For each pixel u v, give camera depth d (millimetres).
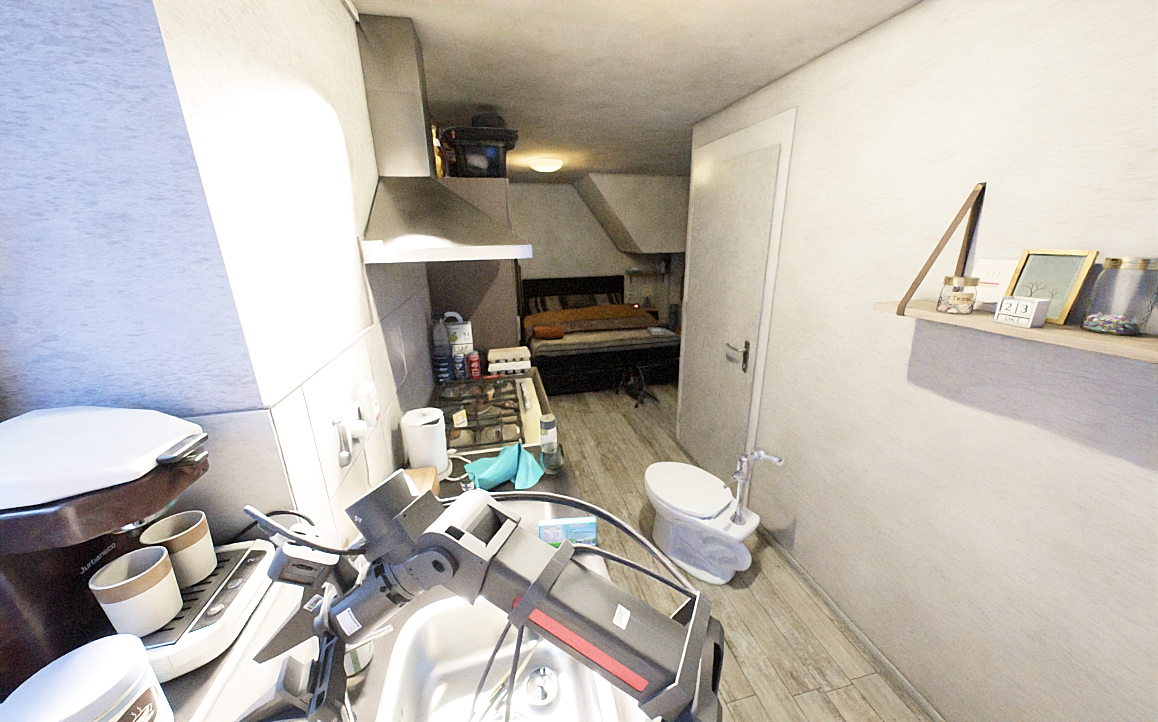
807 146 1760
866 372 1564
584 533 1020
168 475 485
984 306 1141
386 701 695
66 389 565
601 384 4330
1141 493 905
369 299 1174
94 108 490
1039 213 1036
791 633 1724
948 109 1218
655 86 1960
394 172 1412
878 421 1530
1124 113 886
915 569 1434
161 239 541
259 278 645
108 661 397
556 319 4943
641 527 2360
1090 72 930
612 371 4315
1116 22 887
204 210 543
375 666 753
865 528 1625
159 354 578
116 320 556
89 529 425
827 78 1631
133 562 512
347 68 1167
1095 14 916
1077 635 1029
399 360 1461
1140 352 770
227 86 603
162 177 523
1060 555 1049
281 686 307
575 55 1602
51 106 481
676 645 318
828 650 1652
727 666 1598
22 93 473
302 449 721
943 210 1254
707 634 330
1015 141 1071
